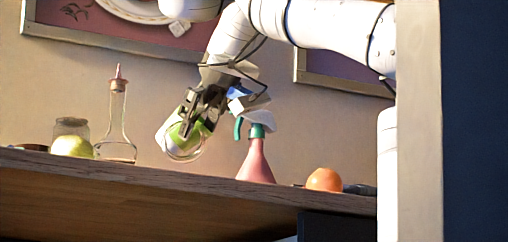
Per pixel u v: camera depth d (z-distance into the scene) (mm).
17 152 1817
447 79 584
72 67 2570
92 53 2597
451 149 577
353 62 2894
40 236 2336
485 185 579
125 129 2599
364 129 2880
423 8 606
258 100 2346
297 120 2800
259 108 2368
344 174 2830
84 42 2581
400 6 629
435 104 585
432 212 577
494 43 597
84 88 2573
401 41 625
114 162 1887
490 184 580
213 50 2328
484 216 575
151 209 2069
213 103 2392
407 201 602
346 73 2879
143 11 2665
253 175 2576
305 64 2824
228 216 2113
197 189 1943
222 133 2704
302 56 2825
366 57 1692
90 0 2611
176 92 2672
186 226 2206
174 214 2105
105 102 2590
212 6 1975
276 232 2245
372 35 1686
